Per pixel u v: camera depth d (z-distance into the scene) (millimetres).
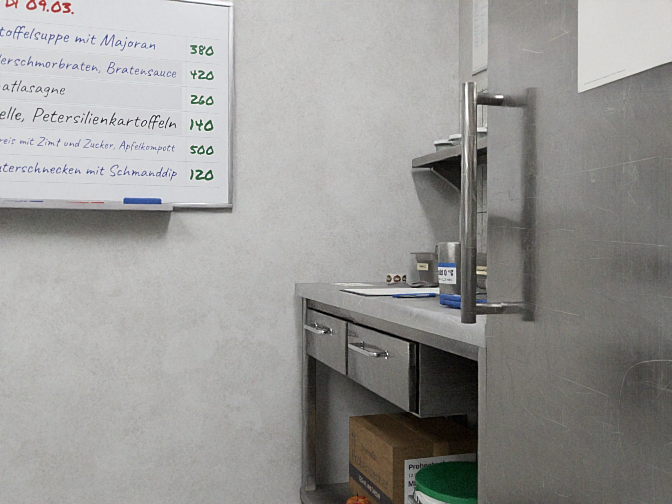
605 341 751
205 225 2162
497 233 969
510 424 936
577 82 798
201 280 2160
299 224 2256
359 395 2324
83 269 2053
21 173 1986
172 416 2135
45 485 2024
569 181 812
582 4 787
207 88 2147
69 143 2025
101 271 2068
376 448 1977
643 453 696
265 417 2225
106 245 2072
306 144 2261
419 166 2308
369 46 2327
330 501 2097
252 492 2214
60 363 2035
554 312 840
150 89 2094
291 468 2253
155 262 2116
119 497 2088
